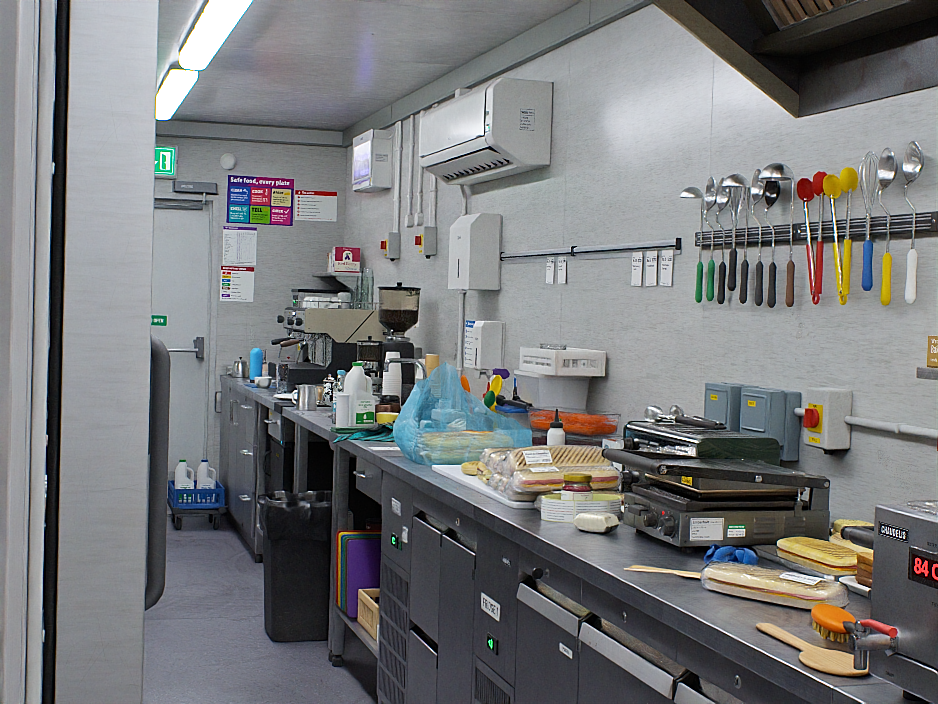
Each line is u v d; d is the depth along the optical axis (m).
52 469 1.366
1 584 0.496
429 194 7.138
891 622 1.868
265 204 9.040
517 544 3.290
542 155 5.399
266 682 5.202
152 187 1.374
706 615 2.374
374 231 8.336
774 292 3.667
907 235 3.146
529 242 5.631
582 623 2.883
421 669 4.099
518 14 5.304
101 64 1.356
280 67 6.711
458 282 6.088
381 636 4.593
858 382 3.324
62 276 1.363
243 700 4.962
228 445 8.559
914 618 1.819
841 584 2.683
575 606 3.005
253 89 7.450
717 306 4.034
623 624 2.679
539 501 3.580
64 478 1.363
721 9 3.541
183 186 8.831
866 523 3.154
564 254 5.200
